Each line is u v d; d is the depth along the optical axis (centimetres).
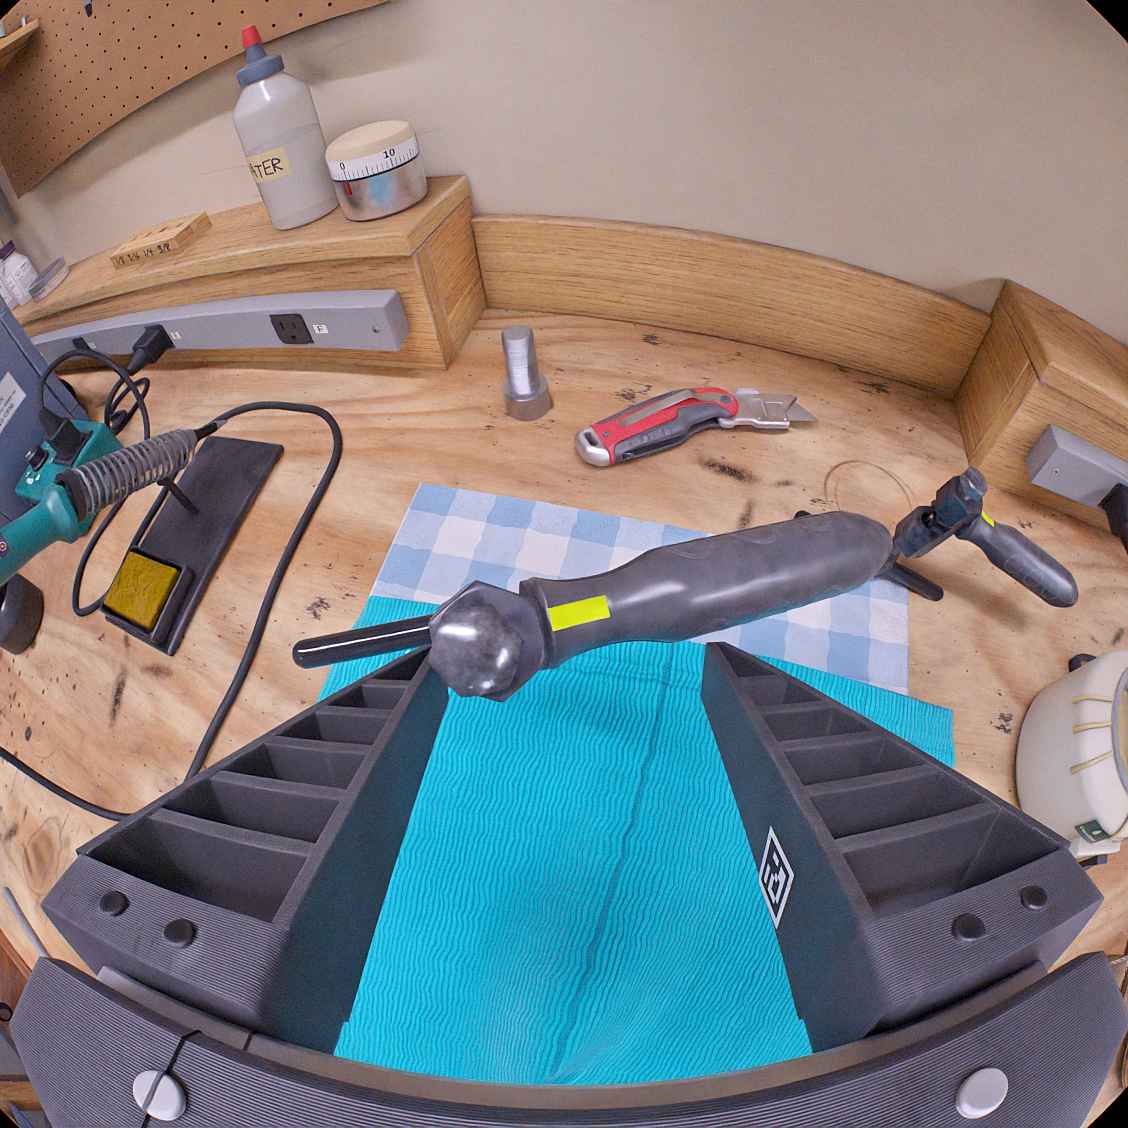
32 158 26.4
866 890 5.9
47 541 21.5
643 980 18.6
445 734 26.4
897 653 26.7
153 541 33.9
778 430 35.0
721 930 20.6
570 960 18.8
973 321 29.0
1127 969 11.4
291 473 36.6
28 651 31.2
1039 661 25.1
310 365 42.6
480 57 24.7
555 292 40.6
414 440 36.9
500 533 32.5
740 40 19.9
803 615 28.4
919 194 24.2
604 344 40.2
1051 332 22.4
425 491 34.5
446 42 23.8
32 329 45.5
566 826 23.6
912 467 32.9
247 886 6.3
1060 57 8.5
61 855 23.1
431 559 32.0
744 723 9.5
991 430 29.1
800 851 6.4
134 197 37.1
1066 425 24.0
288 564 32.7
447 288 36.4
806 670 26.5
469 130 30.2
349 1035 18.8
